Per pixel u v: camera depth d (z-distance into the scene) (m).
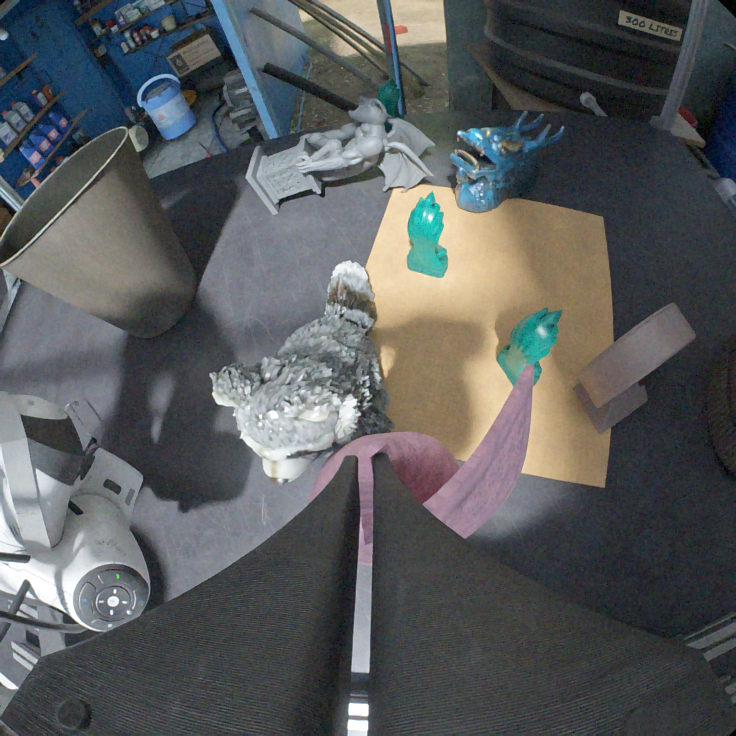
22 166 1.746
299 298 0.564
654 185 0.546
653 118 0.603
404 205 0.600
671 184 0.542
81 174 0.432
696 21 0.306
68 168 0.410
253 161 0.580
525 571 0.368
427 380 0.475
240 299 0.586
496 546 0.387
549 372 0.449
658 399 0.408
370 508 0.085
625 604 0.321
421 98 2.001
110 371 0.587
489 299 0.504
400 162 0.562
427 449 0.143
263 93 1.537
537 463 0.410
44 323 0.697
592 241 0.513
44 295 0.744
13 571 0.174
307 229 0.620
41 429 0.210
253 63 1.387
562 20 0.618
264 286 0.587
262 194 0.602
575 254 0.509
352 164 0.548
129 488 0.355
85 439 0.543
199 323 0.584
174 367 0.560
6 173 1.608
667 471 0.370
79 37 1.853
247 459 0.480
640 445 0.392
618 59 0.638
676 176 0.549
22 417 0.201
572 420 0.420
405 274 0.543
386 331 0.512
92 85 2.274
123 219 0.402
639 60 0.610
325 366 0.316
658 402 0.406
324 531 0.059
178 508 0.468
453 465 0.197
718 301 0.435
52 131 1.782
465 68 1.382
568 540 0.371
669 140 0.597
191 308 0.601
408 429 0.455
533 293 0.496
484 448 0.115
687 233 0.493
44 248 0.334
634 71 0.650
